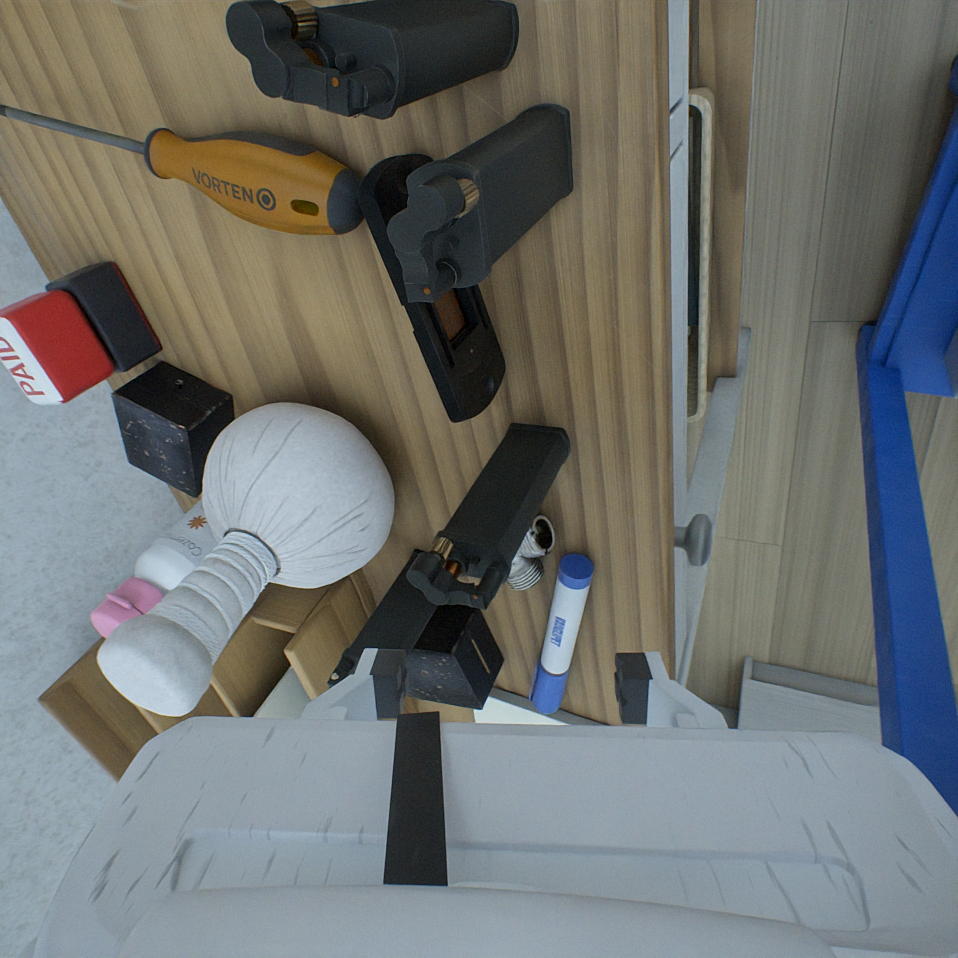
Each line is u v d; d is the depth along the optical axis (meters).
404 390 0.306
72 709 0.384
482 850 0.138
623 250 0.222
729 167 0.759
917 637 0.514
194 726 0.176
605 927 0.052
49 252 0.358
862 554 1.187
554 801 0.147
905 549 0.588
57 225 0.341
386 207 0.205
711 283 0.847
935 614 0.530
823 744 0.159
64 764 0.417
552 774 0.154
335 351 0.310
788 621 1.359
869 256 0.899
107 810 0.151
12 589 0.378
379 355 0.299
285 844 0.142
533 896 0.055
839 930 0.119
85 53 0.268
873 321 0.942
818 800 0.143
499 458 0.269
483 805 0.146
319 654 0.383
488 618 0.390
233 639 0.379
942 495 1.058
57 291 0.314
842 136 0.832
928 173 0.817
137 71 0.262
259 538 0.290
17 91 0.297
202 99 0.257
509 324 0.259
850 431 1.059
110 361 0.336
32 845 0.403
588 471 0.288
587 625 0.353
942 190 0.713
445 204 0.134
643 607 0.325
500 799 0.148
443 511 0.347
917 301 0.777
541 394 0.273
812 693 1.351
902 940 0.112
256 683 0.399
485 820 0.143
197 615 0.250
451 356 0.235
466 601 0.222
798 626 1.356
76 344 0.319
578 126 0.205
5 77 0.295
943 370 0.810
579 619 0.335
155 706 0.244
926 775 0.429
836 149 0.843
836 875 0.129
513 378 0.274
